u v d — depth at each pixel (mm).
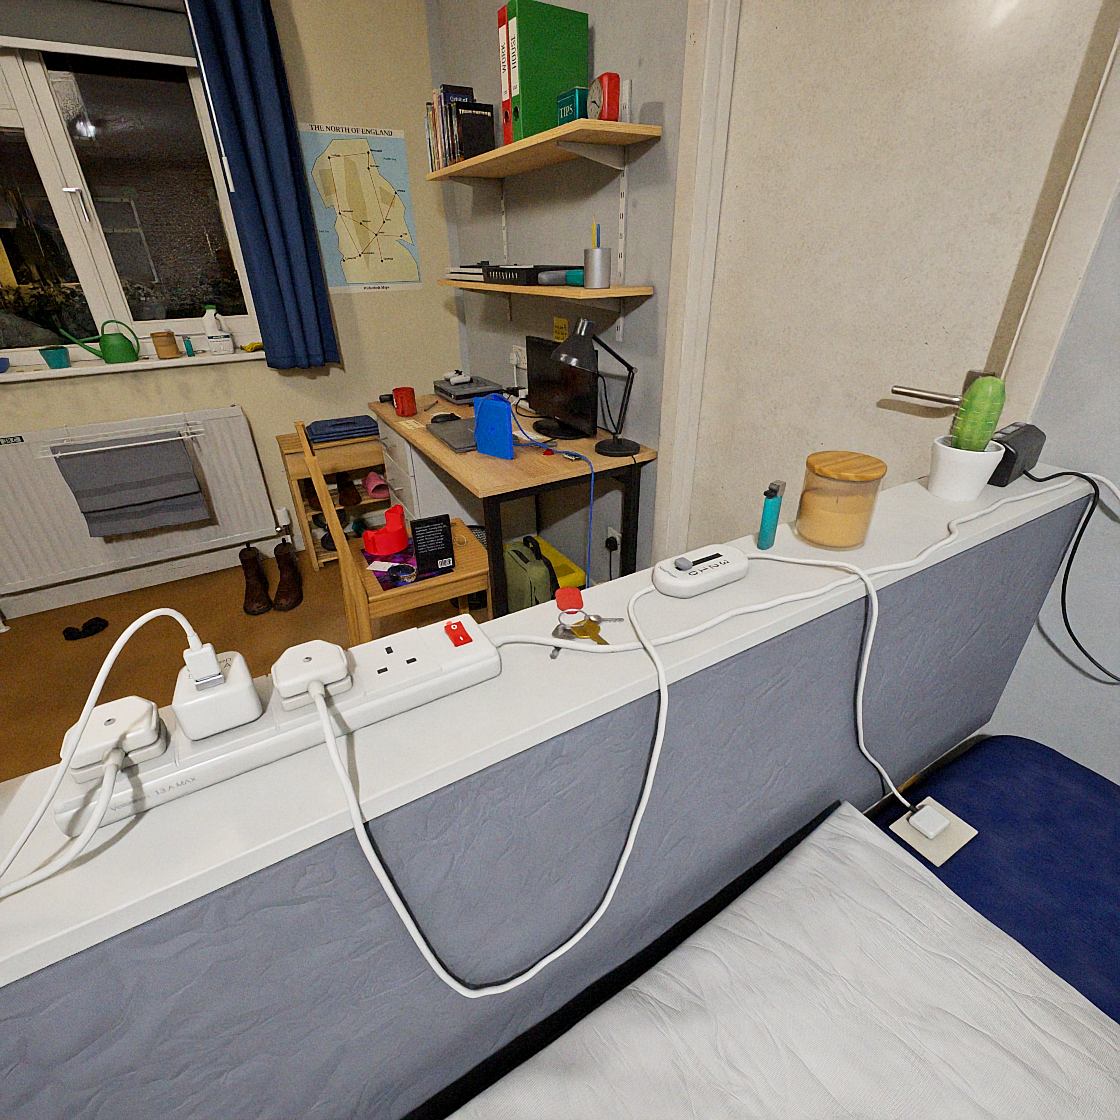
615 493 2014
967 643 817
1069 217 803
